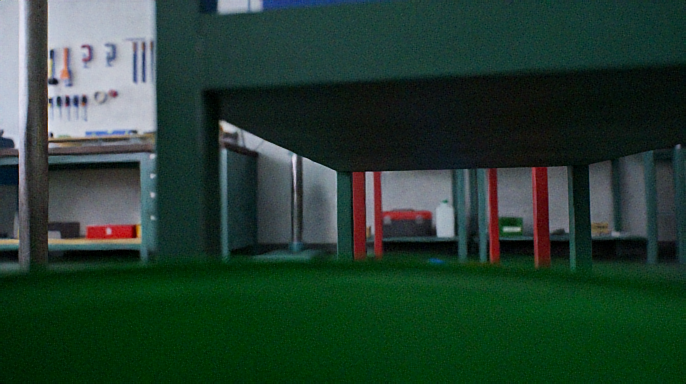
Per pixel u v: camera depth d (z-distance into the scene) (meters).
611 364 0.131
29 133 0.727
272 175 4.024
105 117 4.237
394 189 3.875
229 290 0.183
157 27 0.277
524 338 0.148
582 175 0.882
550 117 0.379
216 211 0.289
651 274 0.127
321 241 3.949
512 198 3.741
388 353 0.171
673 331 0.119
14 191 4.369
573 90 0.288
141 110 4.190
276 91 0.277
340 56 0.262
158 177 0.274
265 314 0.181
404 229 3.449
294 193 3.707
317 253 3.545
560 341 0.141
